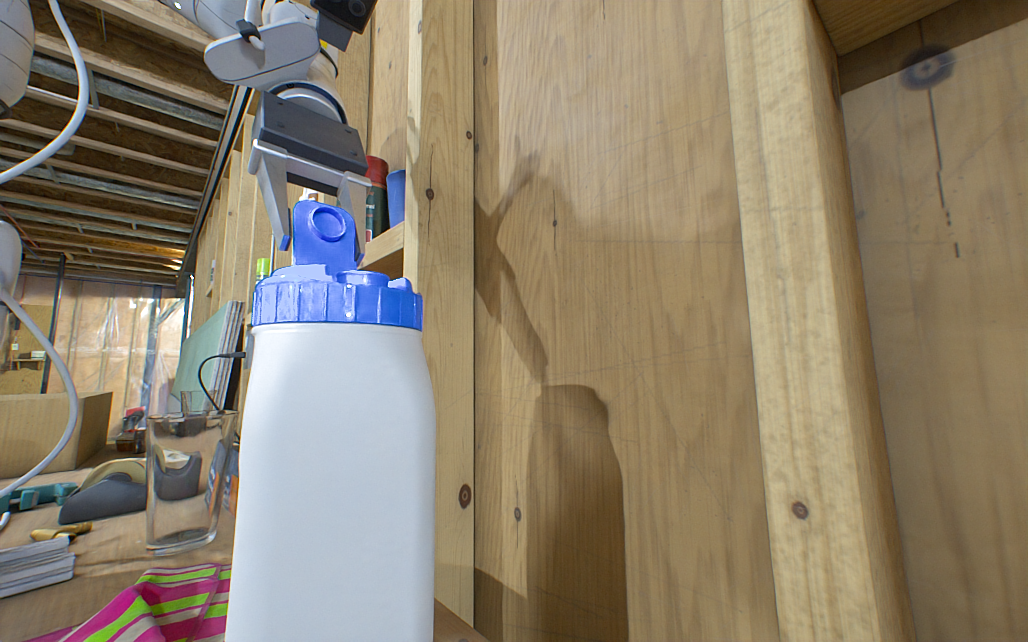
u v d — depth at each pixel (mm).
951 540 219
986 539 210
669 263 352
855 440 187
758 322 216
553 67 481
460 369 535
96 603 361
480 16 609
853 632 179
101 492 573
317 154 331
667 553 332
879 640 173
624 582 359
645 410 358
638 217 378
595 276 411
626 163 393
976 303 218
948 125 232
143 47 2107
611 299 394
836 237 210
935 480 224
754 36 229
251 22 319
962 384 220
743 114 230
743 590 289
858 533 180
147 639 285
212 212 3021
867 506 187
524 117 514
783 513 200
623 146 397
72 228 4295
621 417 375
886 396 241
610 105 413
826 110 229
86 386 5891
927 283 232
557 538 420
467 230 568
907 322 237
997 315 213
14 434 819
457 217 559
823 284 196
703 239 331
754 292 218
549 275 460
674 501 331
